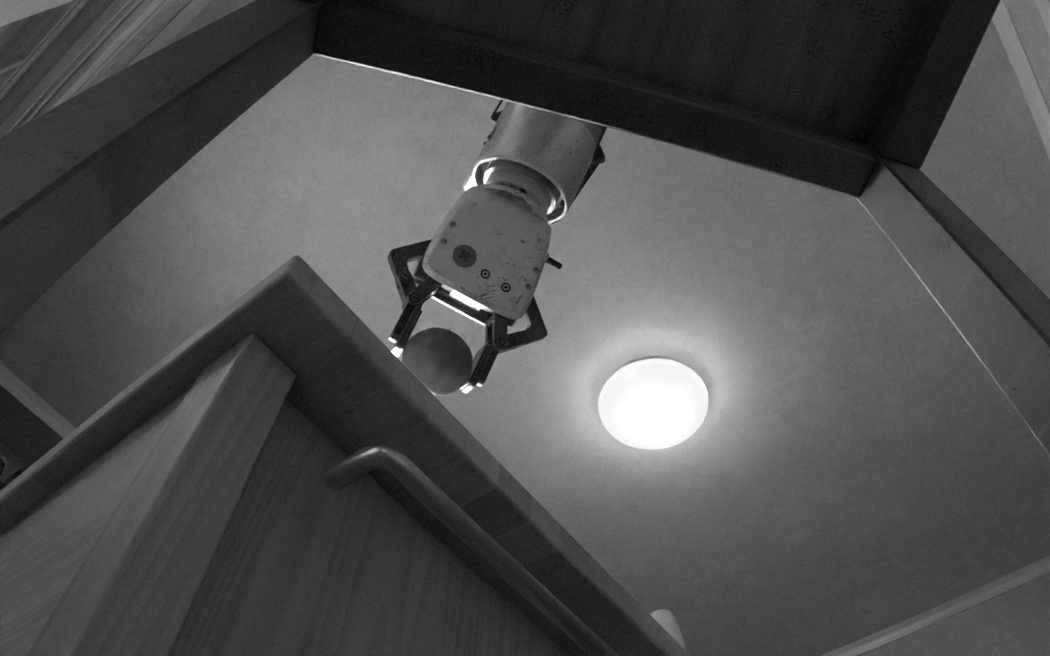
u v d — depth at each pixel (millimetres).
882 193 453
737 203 2317
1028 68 2014
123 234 2438
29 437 2913
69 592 395
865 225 2335
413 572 612
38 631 403
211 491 455
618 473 2883
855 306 2483
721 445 2799
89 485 580
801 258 2403
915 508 2936
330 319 556
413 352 656
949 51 429
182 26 2080
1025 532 2994
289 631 478
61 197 209
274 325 559
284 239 2432
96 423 615
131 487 466
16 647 408
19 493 662
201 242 2446
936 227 389
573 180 738
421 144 2258
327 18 435
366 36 440
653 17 456
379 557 587
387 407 593
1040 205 2268
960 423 2715
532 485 2928
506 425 2784
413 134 2243
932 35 430
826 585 3175
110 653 350
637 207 2338
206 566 424
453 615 625
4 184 198
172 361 580
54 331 2645
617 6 454
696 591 3210
